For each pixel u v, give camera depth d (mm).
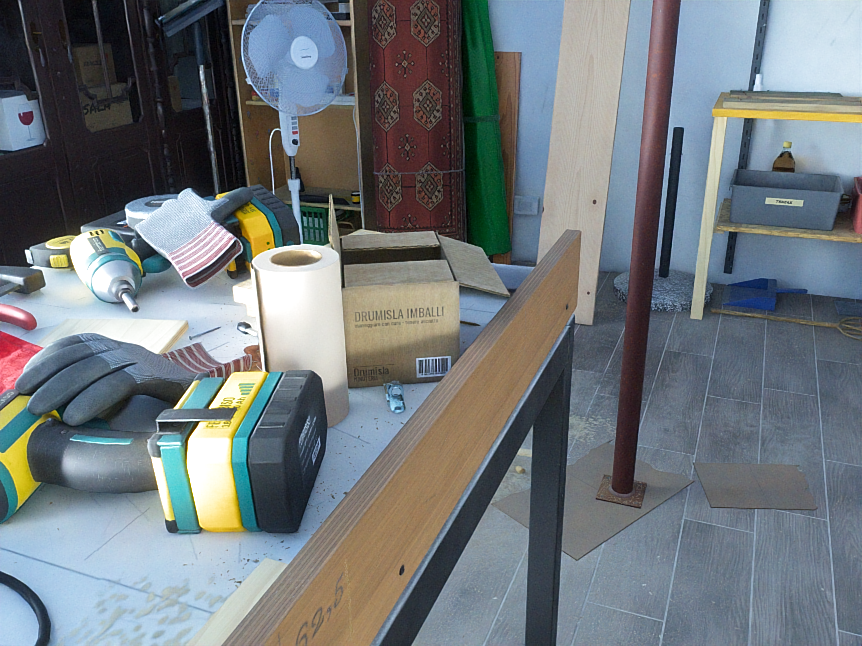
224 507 522
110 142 3306
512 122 3624
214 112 3905
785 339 3065
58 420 594
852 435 2432
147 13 3362
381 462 517
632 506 2120
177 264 902
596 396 2680
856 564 1909
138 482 542
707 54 3280
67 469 545
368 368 722
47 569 513
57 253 1013
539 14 3466
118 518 560
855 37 3066
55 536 543
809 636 1706
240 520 527
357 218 4066
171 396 654
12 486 539
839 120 2767
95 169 3261
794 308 3340
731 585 1851
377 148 3287
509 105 3607
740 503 2128
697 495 2169
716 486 2199
